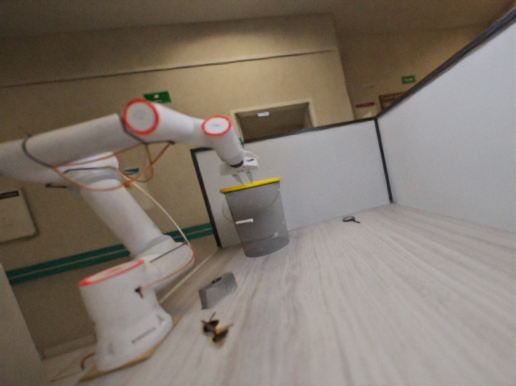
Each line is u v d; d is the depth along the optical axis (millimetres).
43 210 1797
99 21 1725
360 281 579
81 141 431
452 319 387
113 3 1605
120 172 615
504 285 444
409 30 2819
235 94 2048
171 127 457
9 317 732
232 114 2047
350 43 2694
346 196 1412
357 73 2735
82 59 1791
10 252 1769
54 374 1624
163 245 617
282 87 2132
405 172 1213
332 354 370
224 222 1264
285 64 2125
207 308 610
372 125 1421
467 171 779
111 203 585
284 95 2140
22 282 1797
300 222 1359
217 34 1986
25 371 739
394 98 2856
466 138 749
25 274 1770
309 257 827
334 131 1370
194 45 1953
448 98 786
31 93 1736
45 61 1743
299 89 2167
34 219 1789
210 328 484
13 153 429
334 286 583
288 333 443
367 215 1279
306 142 1337
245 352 418
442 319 392
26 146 428
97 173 583
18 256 1781
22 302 1805
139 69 1861
